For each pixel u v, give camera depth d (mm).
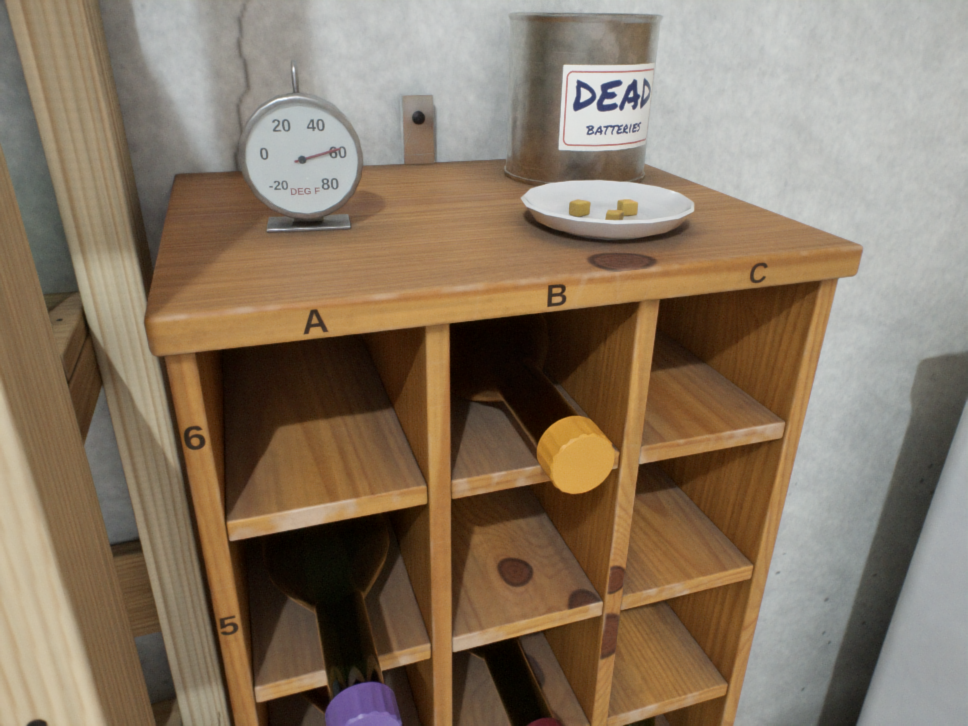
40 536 222
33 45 411
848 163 705
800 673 1060
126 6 473
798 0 618
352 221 413
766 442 458
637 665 547
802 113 666
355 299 309
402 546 483
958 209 775
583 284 340
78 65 421
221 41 497
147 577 628
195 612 604
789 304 423
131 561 616
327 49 520
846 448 883
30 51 412
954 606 734
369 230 397
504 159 584
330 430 420
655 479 571
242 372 484
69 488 250
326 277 329
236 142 526
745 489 485
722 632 533
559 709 512
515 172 511
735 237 395
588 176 488
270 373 483
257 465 388
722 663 539
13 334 215
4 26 459
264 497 363
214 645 626
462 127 573
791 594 973
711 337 499
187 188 477
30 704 245
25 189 498
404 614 442
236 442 408
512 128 505
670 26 592
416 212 433
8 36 461
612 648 472
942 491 731
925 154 730
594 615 457
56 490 236
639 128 491
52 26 410
